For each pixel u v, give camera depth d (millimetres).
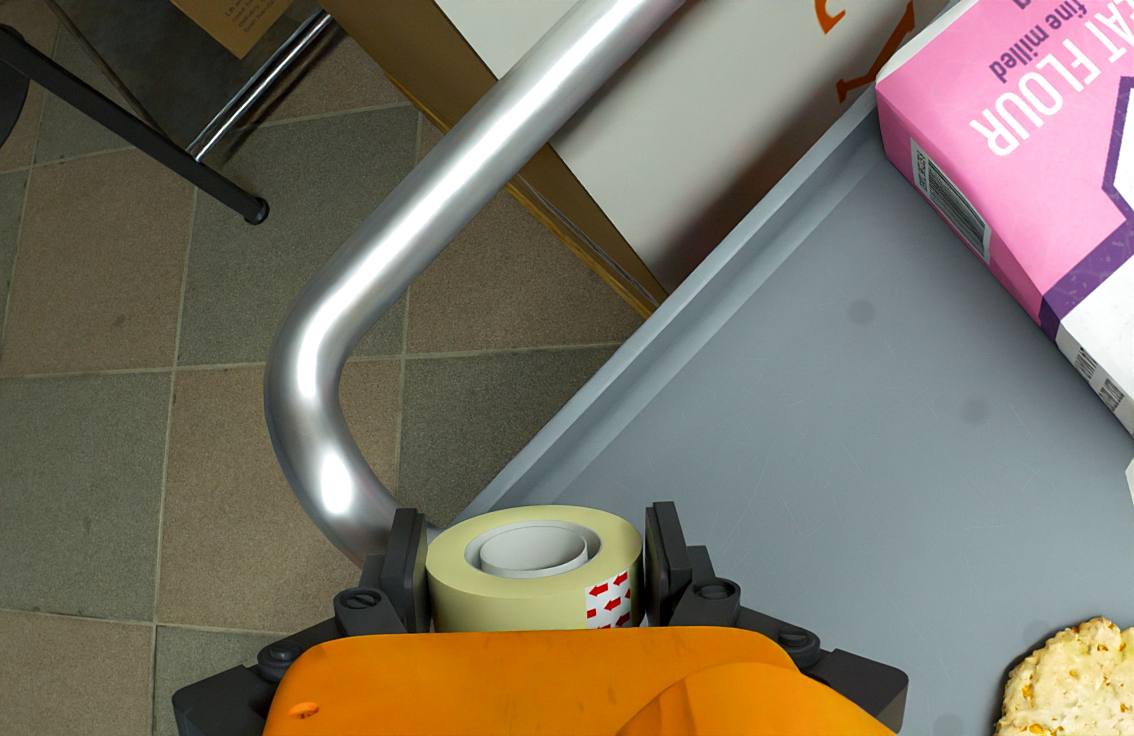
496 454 1320
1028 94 308
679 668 209
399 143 1459
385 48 909
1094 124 302
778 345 370
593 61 318
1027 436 340
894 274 364
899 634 337
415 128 1457
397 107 1474
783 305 373
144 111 1393
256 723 219
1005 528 335
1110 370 299
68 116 1658
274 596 1360
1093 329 300
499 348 1350
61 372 1542
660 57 531
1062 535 330
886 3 660
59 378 1539
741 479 363
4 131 1689
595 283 1334
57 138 1654
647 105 553
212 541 1403
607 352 1310
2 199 1662
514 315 1354
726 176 671
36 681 1437
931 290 360
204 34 1380
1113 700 304
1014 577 331
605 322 1319
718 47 561
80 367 1532
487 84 511
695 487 367
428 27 498
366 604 254
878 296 364
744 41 575
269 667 235
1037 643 324
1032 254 306
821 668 237
